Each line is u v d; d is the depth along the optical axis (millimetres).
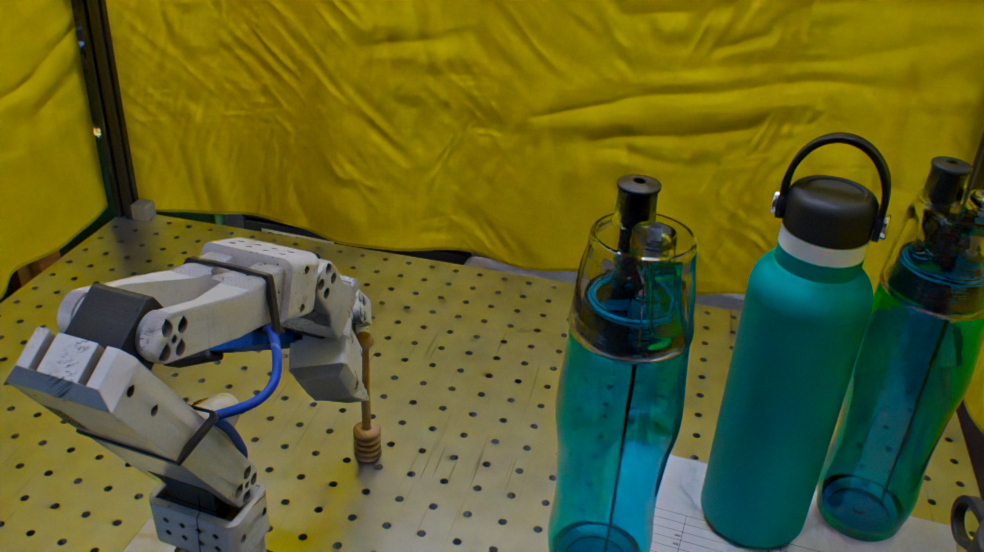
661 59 776
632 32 776
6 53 788
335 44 825
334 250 922
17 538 576
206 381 728
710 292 876
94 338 351
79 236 1171
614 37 782
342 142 874
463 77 836
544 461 664
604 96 810
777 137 793
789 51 752
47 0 827
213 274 438
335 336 515
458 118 857
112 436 376
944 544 605
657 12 759
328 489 630
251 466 445
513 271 1024
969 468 673
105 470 635
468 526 606
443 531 601
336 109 858
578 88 806
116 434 369
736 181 815
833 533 611
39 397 351
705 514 613
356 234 923
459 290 865
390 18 805
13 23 788
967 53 698
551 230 880
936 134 735
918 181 758
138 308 355
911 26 701
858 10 716
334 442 672
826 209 479
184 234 939
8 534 579
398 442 676
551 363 770
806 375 517
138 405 345
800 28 741
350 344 546
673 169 817
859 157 766
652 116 804
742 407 552
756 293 521
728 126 786
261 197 966
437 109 852
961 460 680
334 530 597
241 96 909
